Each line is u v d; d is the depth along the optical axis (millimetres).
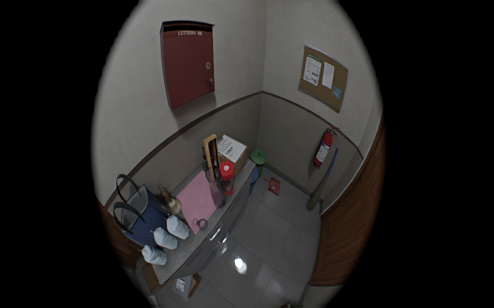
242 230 997
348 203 417
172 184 467
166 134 365
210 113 588
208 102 543
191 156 558
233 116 824
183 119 432
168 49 180
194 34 234
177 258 229
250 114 1103
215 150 417
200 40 266
